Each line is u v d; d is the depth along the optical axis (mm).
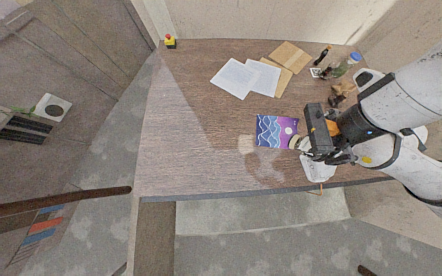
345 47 909
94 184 3987
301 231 3852
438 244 624
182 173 580
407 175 251
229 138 640
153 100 688
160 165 586
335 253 3677
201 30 834
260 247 3685
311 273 3500
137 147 4432
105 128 4591
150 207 2599
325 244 3753
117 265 3352
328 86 775
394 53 813
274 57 820
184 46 822
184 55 797
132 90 5136
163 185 561
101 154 4296
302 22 795
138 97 5044
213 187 568
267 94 726
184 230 1161
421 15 649
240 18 770
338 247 3731
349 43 935
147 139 621
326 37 895
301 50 853
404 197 801
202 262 3507
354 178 605
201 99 701
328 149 191
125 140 4488
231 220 1204
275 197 1283
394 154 246
